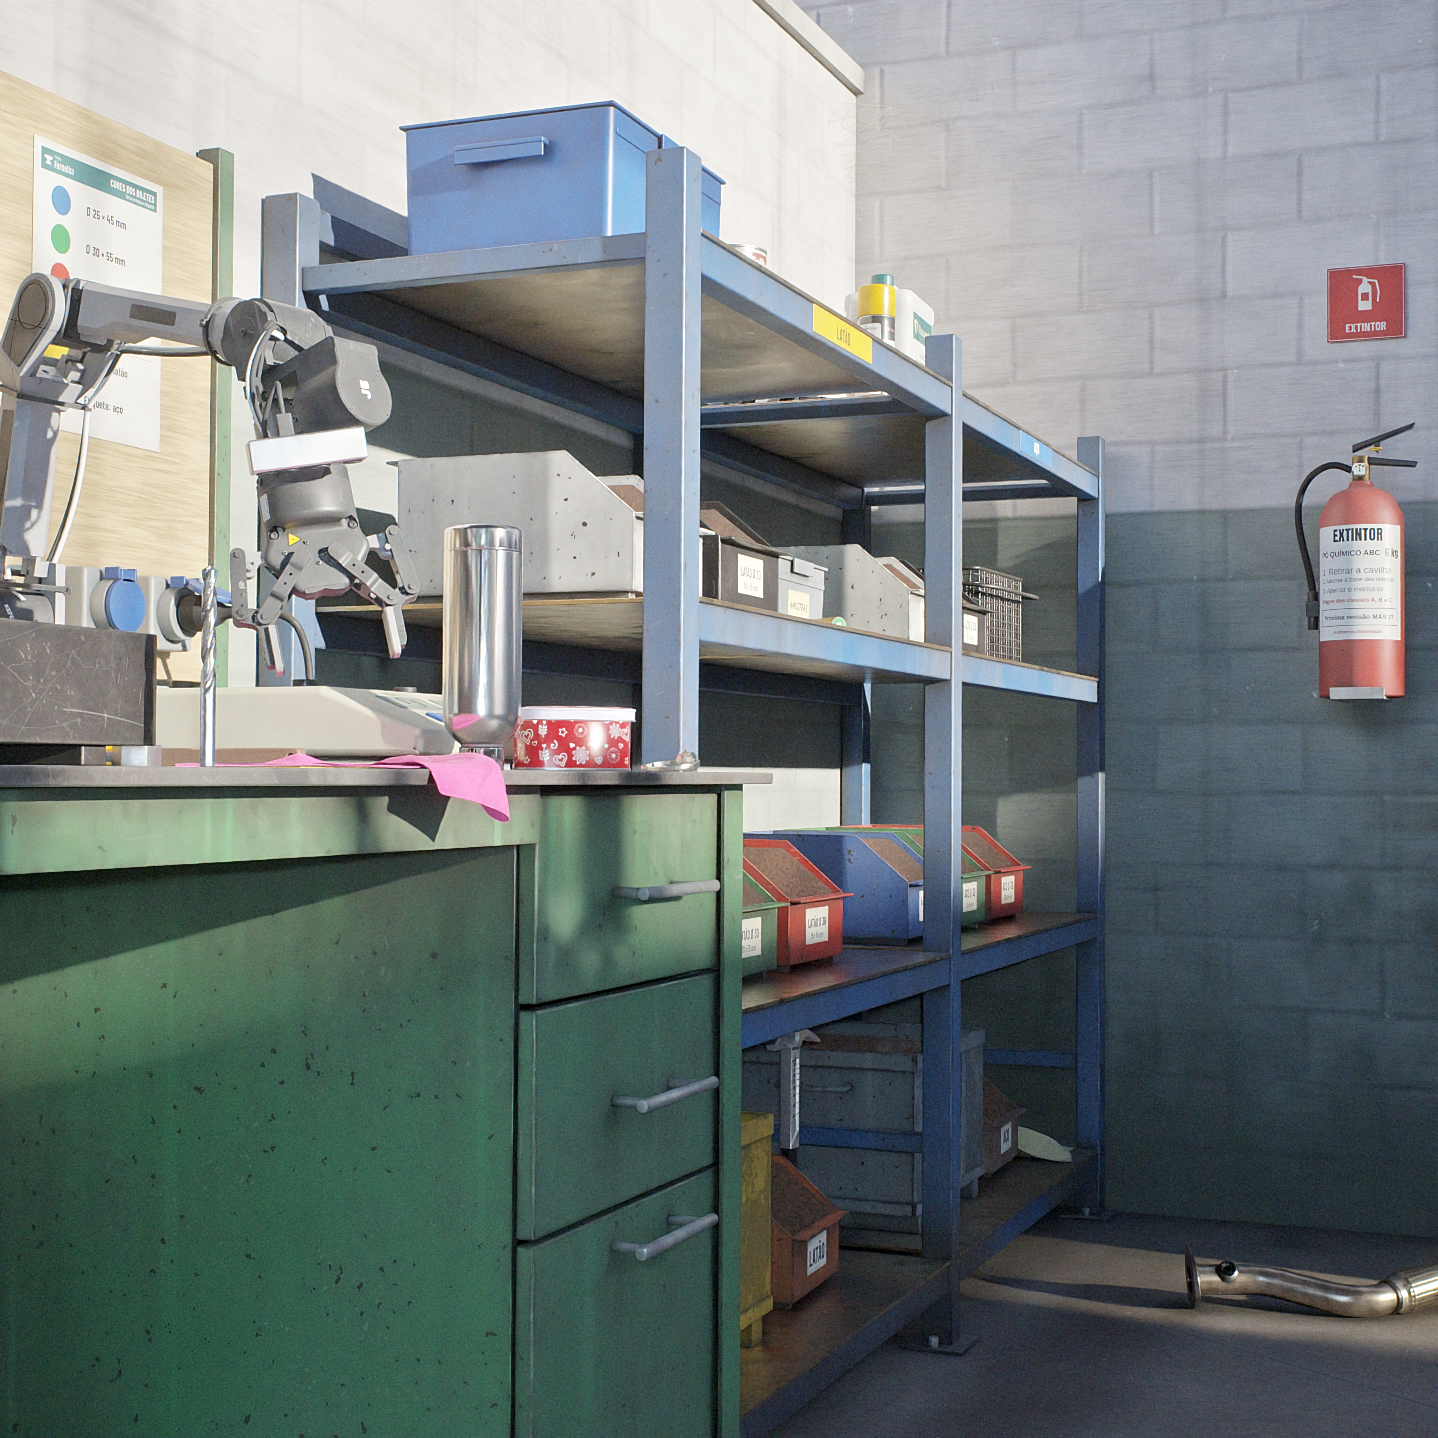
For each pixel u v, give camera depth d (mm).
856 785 4524
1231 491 4326
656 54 3669
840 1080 3522
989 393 4528
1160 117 4403
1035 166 4503
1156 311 4395
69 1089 1981
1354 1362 3250
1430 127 4196
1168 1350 3312
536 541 2509
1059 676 4019
